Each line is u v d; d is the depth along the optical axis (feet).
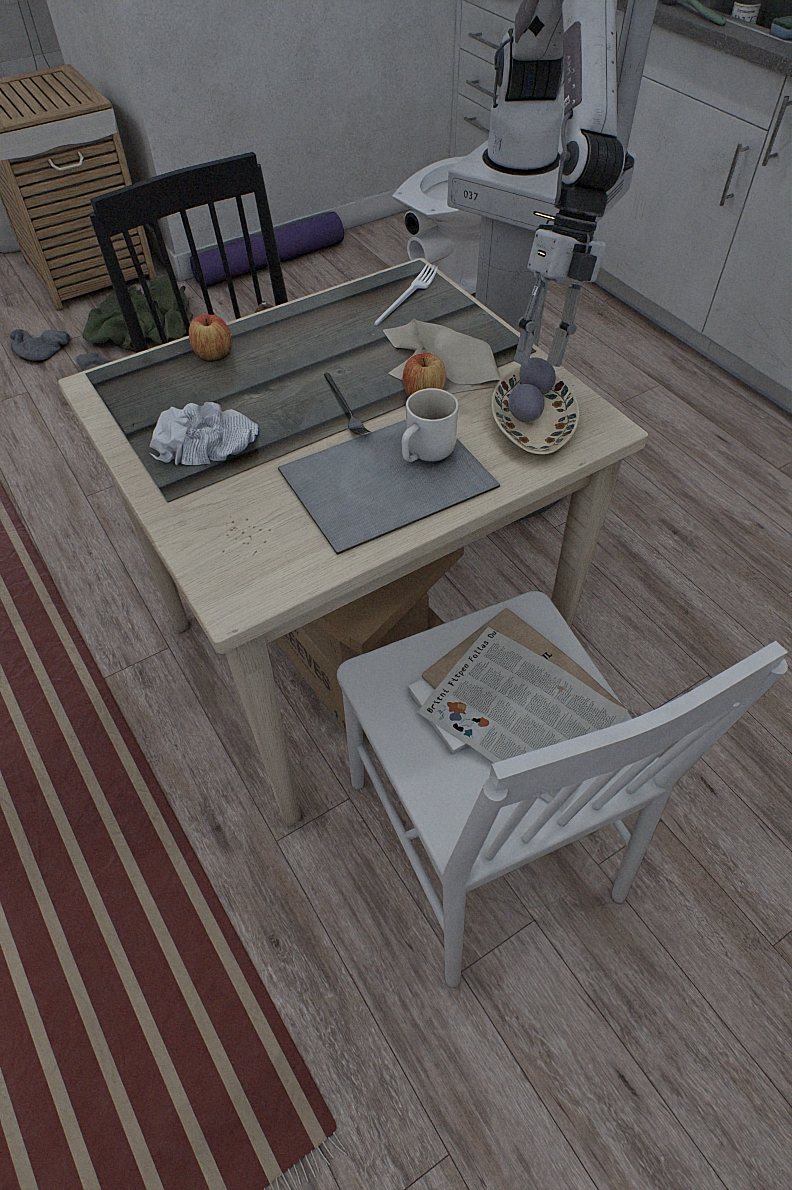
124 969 4.936
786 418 8.244
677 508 7.436
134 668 6.358
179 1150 4.354
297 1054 4.639
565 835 3.937
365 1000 4.831
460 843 3.252
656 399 8.456
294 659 6.243
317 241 10.250
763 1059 4.619
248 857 5.389
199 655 6.432
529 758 2.678
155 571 5.939
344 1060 4.632
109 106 8.478
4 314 9.571
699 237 8.078
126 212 5.401
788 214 7.167
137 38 8.082
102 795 5.661
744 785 5.690
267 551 3.882
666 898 5.198
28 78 8.945
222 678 6.293
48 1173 4.294
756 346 8.052
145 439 4.398
